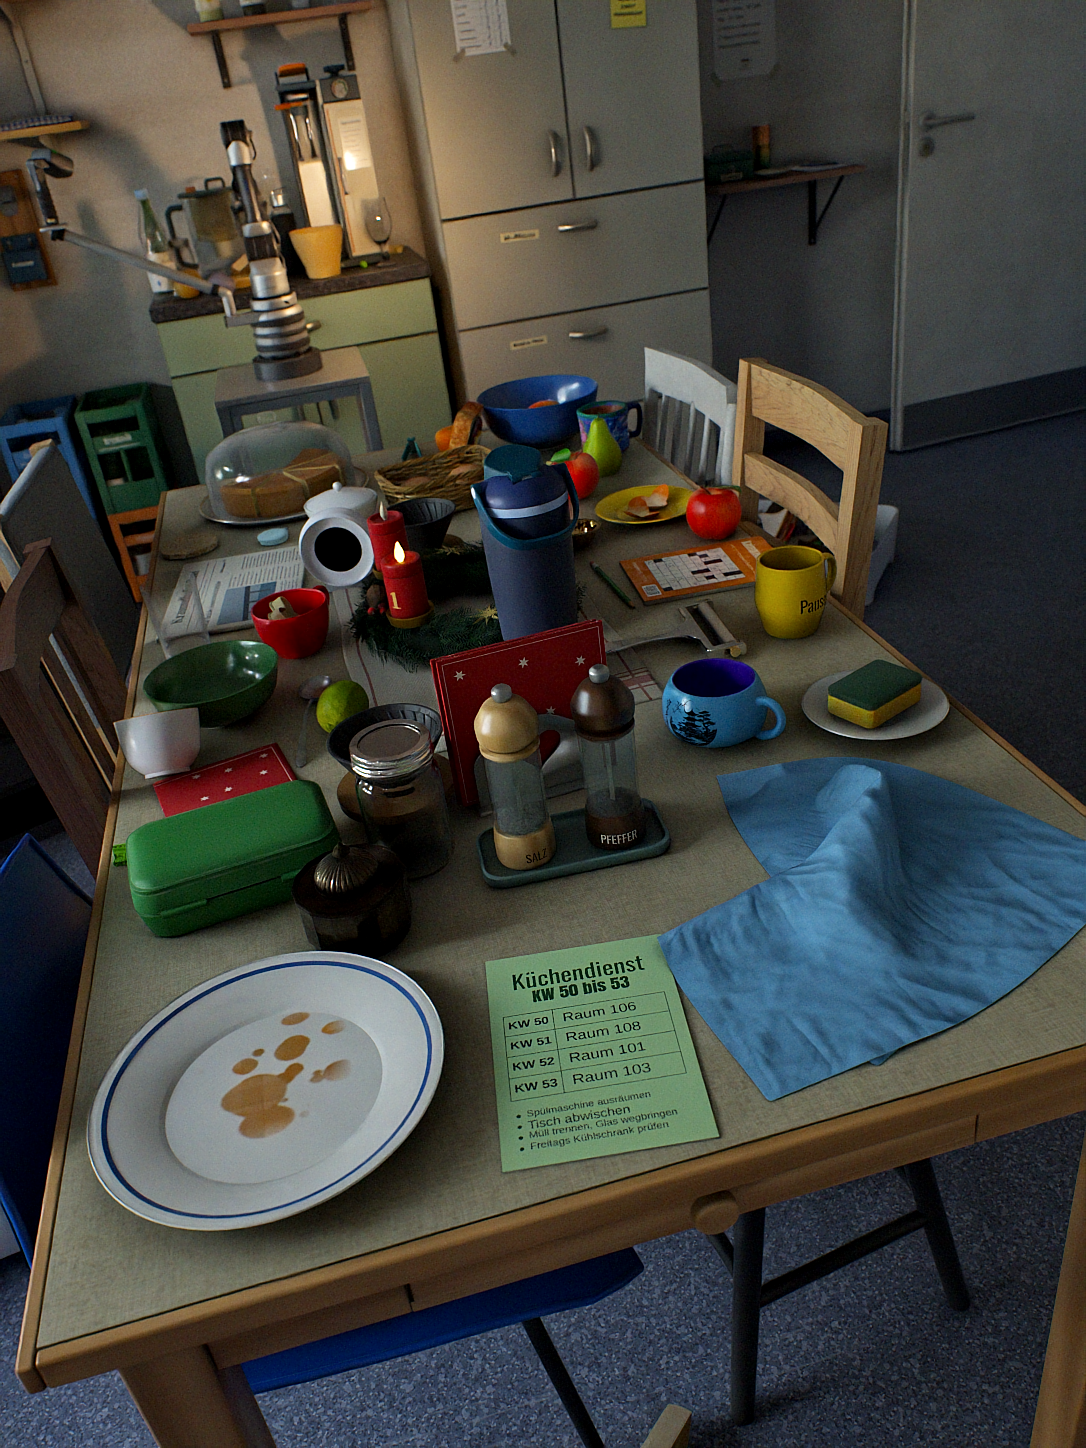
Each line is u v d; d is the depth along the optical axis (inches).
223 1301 28.01
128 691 58.10
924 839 40.02
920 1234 58.87
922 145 141.35
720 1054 32.82
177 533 78.41
